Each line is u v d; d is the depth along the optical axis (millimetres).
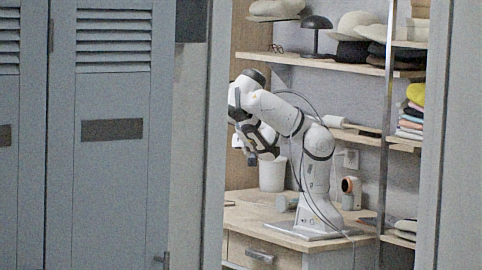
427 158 3622
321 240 4314
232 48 5213
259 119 4630
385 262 4511
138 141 2268
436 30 3567
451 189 3492
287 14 5020
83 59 2169
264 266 4442
